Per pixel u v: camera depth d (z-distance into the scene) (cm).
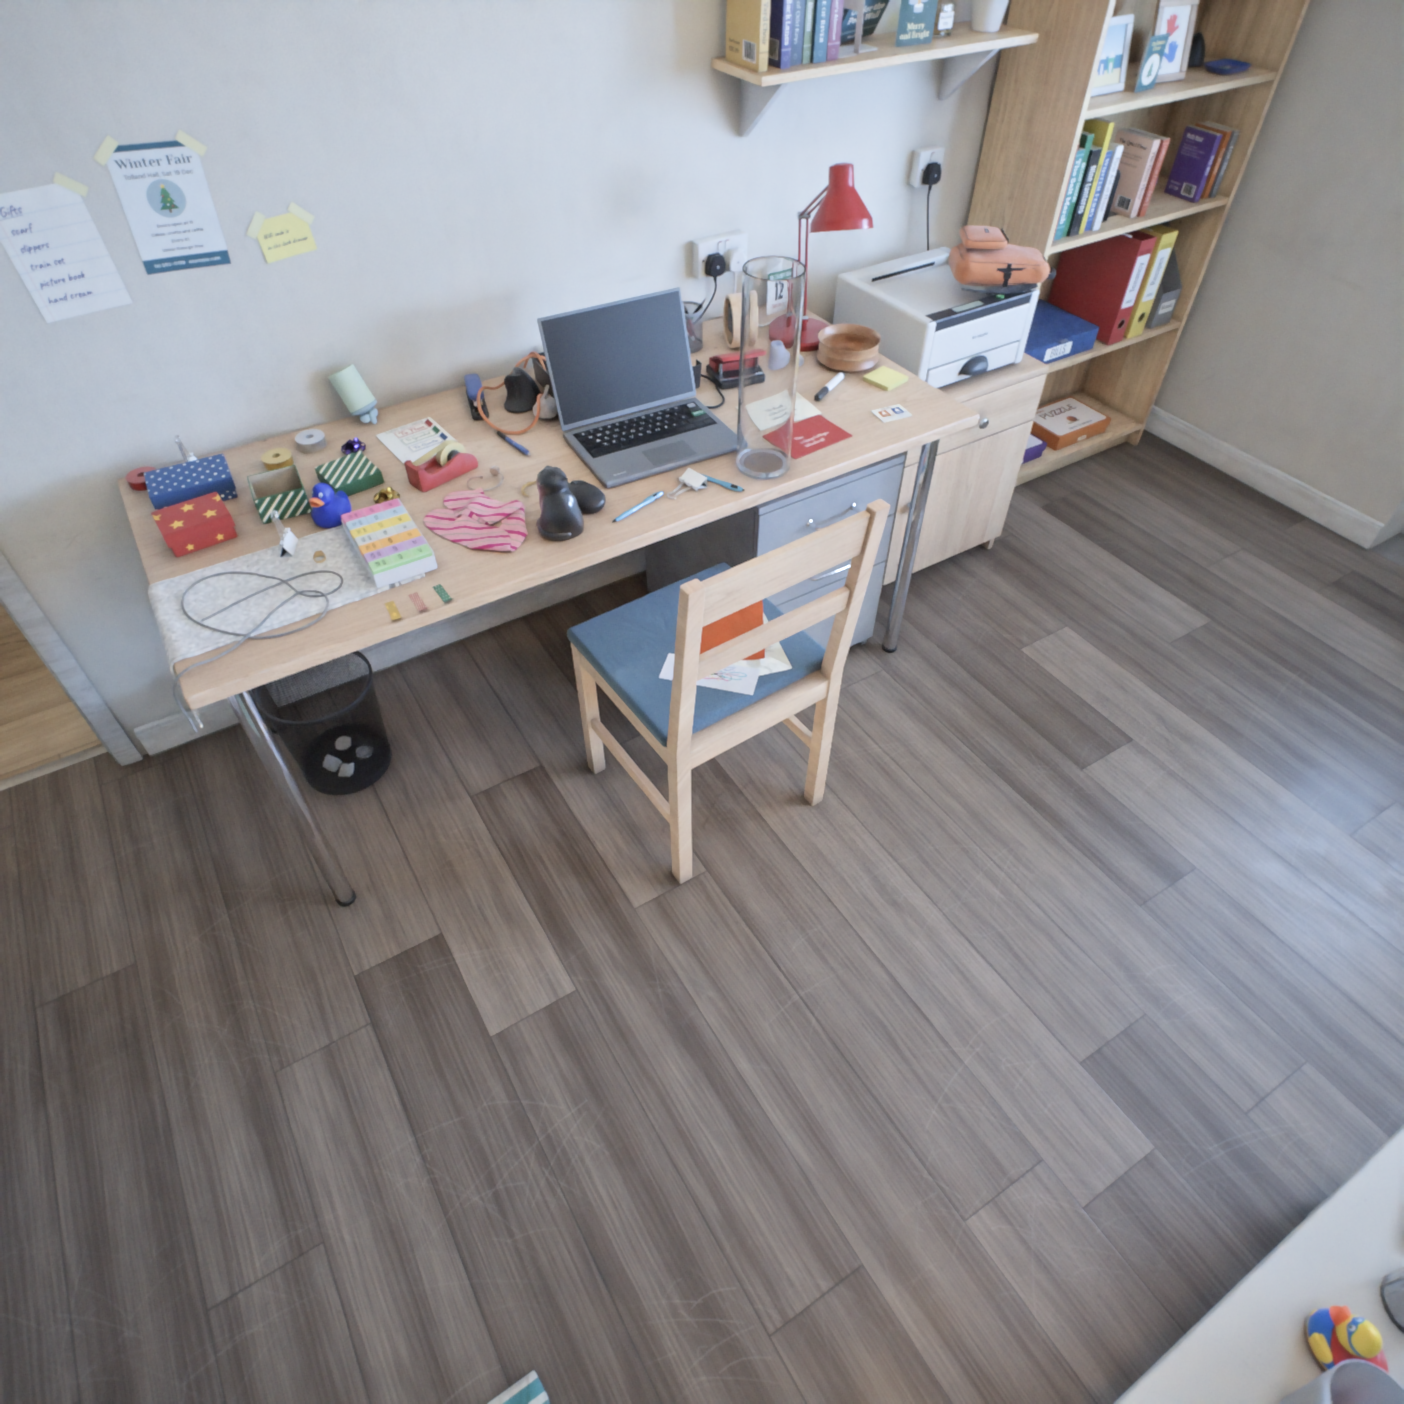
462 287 201.8
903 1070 176.7
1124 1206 160.2
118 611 206.0
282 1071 176.5
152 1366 144.3
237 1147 166.9
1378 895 203.7
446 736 236.7
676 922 199.0
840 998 186.9
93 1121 170.1
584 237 209.5
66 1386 142.6
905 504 250.9
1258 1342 109.3
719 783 225.8
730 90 206.3
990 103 246.0
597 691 248.0
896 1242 156.3
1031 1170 164.2
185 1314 149.1
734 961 192.6
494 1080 175.4
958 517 268.5
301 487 183.7
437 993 187.6
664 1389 142.3
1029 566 286.0
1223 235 293.9
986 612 270.7
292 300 185.4
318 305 188.5
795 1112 171.2
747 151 217.6
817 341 226.4
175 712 229.6
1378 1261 115.2
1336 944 195.3
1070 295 295.1
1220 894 203.9
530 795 223.2
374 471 183.7
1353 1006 185.7
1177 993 187.6
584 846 212.8
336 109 169.3
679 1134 168.5
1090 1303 150.1
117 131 154.9
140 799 222.5
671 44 193.4
